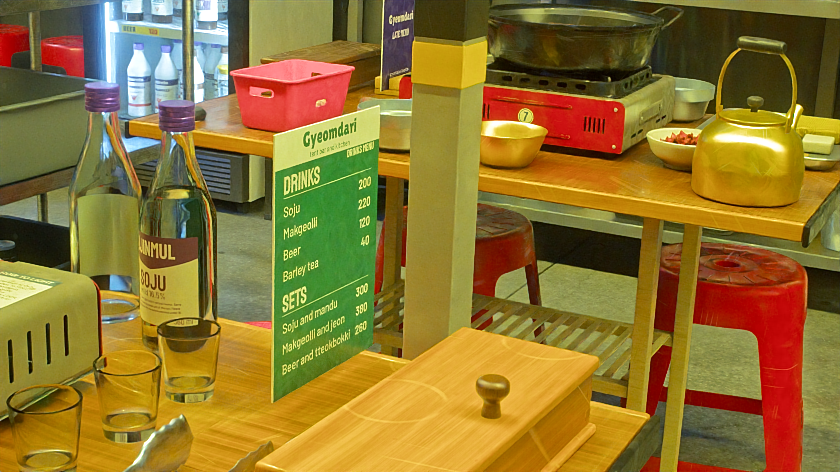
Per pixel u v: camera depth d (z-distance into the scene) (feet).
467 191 4.674
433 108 4.552
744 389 9.819
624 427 3.286
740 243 11.285
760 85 13.000
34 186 7.676
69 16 16.716
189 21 8.821
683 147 5.923
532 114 6.283
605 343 10.634
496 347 3.212
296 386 3.344
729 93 13.204
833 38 12.406
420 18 4.487
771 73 12.922
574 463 3.079
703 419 9.259
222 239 12.997
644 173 5.963
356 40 14.709
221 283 11.697
